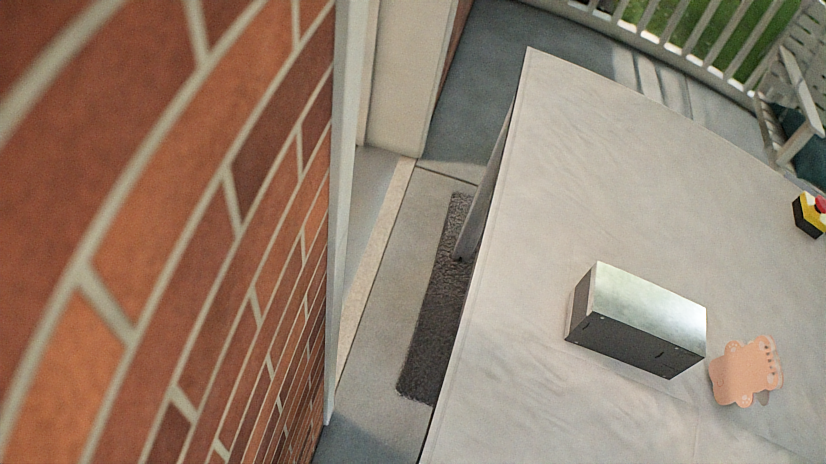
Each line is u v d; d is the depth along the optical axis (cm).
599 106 85.1
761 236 79.8
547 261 74.5
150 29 14.7
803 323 75.3
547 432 67.7
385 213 166.9
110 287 19.7
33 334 15.6
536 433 67.6
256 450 62.5
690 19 223.8
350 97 42.2
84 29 11.7
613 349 68.4
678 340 61.7
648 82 197.4
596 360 70.7
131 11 13.2
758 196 82.8
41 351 16.4
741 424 69.3
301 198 44.3
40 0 9.4
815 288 77.9
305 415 100.1
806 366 72.9
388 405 150.1
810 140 127.1
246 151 28.3
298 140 37.0
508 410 68.3
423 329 155.2
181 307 27.6
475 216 139.1
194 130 21.3
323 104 39.6
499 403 68.5
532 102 83.9
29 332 15.4
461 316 72.2
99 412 22.1
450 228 164.9
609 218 77.6
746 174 84.2
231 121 24.6
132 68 14.9
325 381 113.4
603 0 212.9
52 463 19.2
